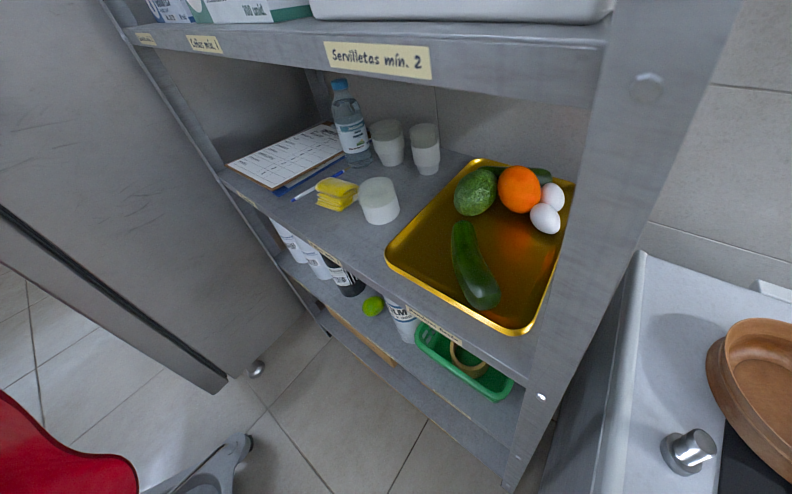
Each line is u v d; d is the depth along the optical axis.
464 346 0.356
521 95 0.138
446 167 0.662
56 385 1.079
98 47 0.537
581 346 0.212
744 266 0.485
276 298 1.028
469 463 0.839
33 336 1.256
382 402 0.985
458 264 0.376
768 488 0.248
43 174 0.517
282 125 0.894
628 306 0.412
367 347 1.021
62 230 0.553
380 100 0.801
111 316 0.650
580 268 0.171
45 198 0.526
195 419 0.969
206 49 0.325
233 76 0.747
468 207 0.465
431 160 0.613
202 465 0.745
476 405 0.556
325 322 1.109
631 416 0.305
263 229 0.861
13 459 0.478
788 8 0.313
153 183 0.660
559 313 0.206
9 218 0.503
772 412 0.286
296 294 1.024
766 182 0.407
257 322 0.984
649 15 0.093
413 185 0.613
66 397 1.042
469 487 0.796
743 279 0.497
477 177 0.486
